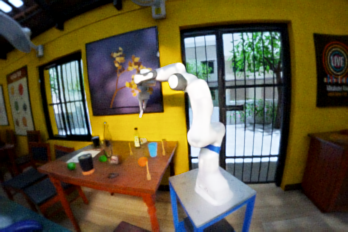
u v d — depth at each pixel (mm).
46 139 1772
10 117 1959
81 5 1201
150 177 649
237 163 2000
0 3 1086
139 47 1243
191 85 619
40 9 1143
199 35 1226
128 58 1283
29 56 1586
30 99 1715
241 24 1123
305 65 1011
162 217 1118
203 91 593
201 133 549
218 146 628
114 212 1174
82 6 1201
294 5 920
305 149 1134
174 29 1175
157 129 1381
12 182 997
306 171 1112
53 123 1914
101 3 1211
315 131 1087
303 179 1143
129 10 1201
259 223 929
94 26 1310
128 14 1222
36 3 1099
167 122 1347
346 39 848
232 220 1014
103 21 1281
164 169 743
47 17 1300
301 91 1059
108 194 1448
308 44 968
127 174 697
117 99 1384
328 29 886
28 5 1105
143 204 1292
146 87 1017
